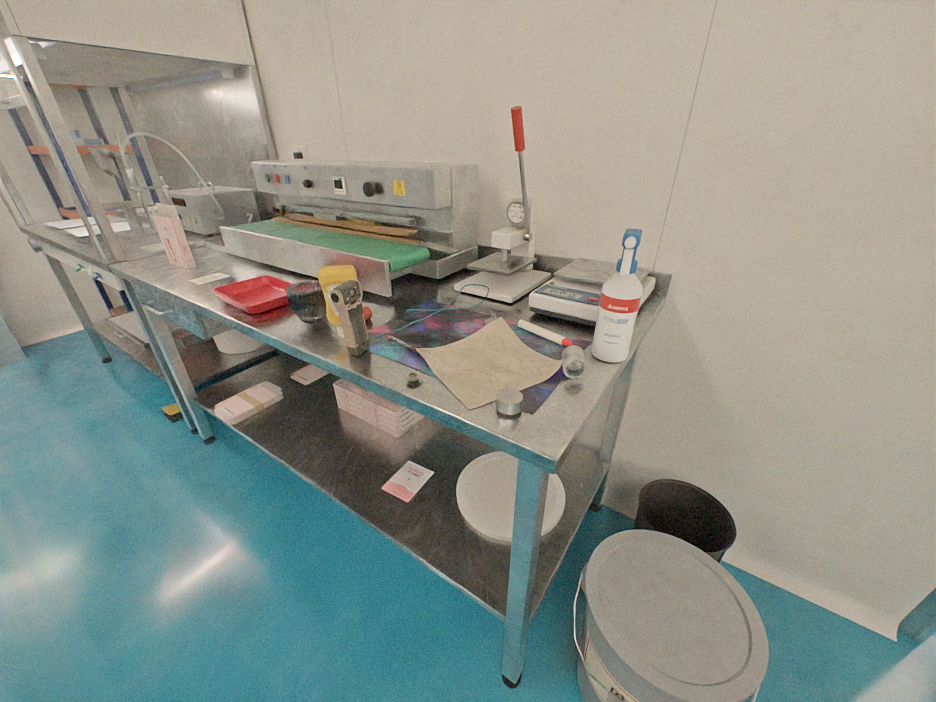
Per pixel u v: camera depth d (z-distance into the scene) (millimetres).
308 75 1420
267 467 1585
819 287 847
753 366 983
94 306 2809
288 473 1556
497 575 942
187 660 1000
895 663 980
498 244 1025
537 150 1067
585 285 929
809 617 1075
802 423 973
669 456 1222
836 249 806
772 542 1145
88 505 1428
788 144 783
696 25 788
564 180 1059
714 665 671
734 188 860
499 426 566
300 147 1589
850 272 809
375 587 1158
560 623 1067
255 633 1053
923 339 788
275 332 848
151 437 1752
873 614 1060
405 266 1011
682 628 722
